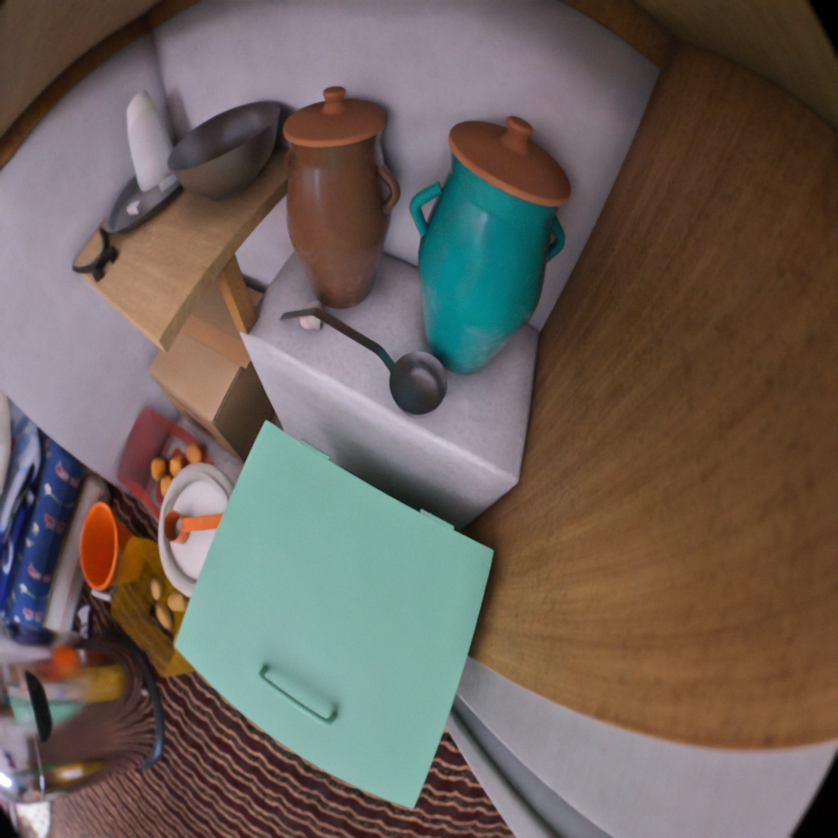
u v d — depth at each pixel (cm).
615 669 11.2
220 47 30.5
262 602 31.4
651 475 14.2
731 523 7.0
